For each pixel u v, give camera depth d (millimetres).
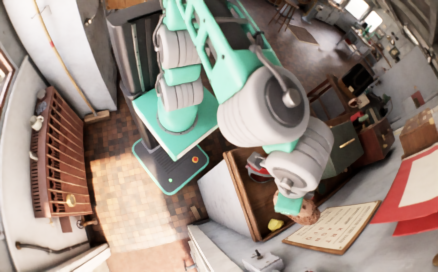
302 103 143
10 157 394
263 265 310
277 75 130
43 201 522
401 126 1077
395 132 1070
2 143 334
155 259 1132
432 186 115
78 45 746
